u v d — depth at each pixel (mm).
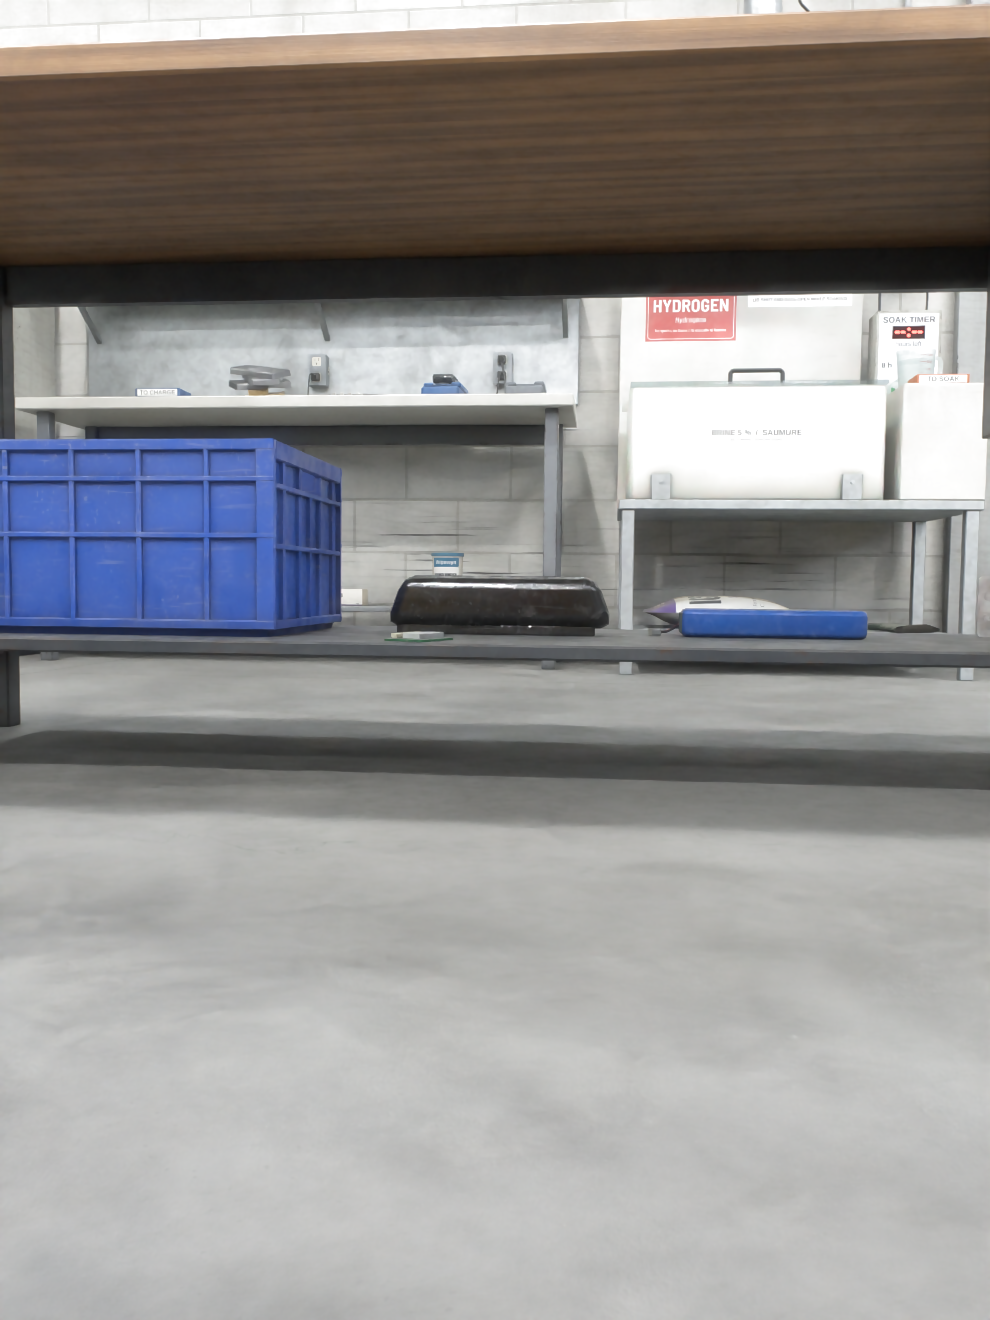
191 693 2743
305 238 1857
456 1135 553
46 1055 641
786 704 2627
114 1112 573
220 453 1555
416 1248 459
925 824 1298
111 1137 548
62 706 2430
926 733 2122
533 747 1885
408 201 1672
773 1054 653
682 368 3945
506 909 940
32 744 1861
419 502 4176
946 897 991
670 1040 672
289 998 733
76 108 1356
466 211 1714
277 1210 485
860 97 1303
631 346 3959
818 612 1672
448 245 1887
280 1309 419
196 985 755
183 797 1415
